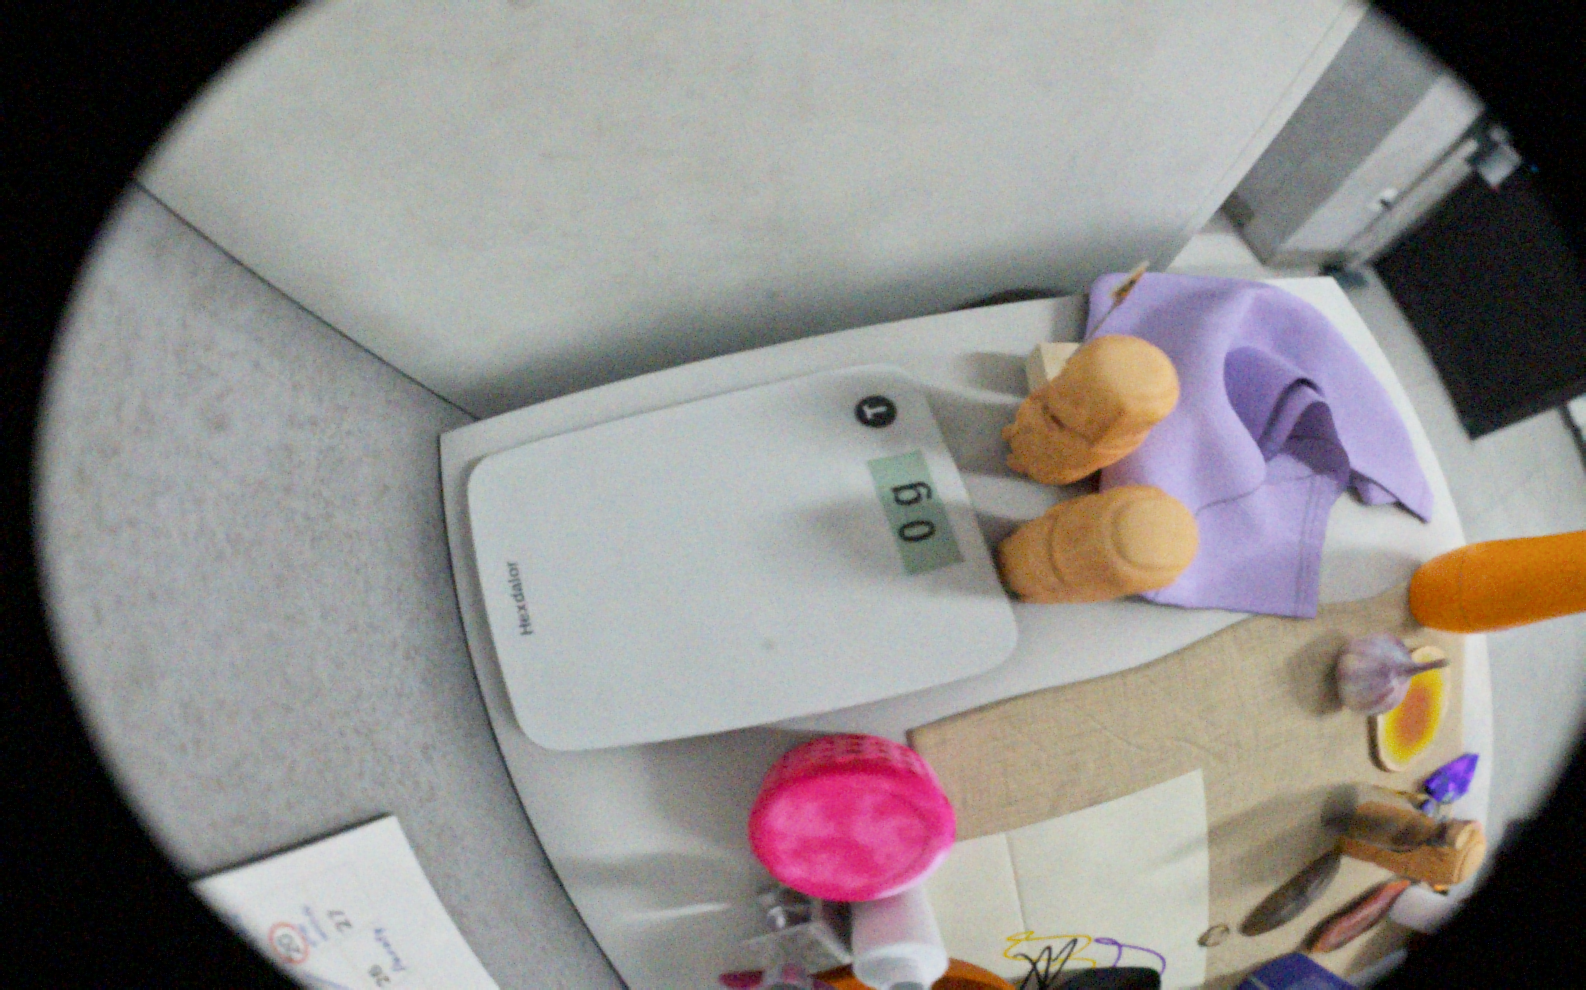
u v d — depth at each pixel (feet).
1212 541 0.816
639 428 0.827
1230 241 4.670
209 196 0.286
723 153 0.570
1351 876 0.613
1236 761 0.723
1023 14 0.390
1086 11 0.379
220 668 0.319
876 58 0.453
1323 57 0.388
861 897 0.546
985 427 0.888
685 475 0.806
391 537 0.698
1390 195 3.119
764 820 0.580
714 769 0.742
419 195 0.467
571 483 0.804
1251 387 0.821
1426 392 4.217
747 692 0.722
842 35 0.411
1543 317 2.514
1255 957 0.573
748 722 0.710
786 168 0.624
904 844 0.570
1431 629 0.737
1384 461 0.815
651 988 0.605
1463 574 0.632
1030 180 0.726
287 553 0.475
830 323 1.083
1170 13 0.364
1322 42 0.356
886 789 0.591
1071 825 0.704
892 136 0.595
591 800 0.722
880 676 0.728
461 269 0.626
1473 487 3.896
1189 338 0.781
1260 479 0.787
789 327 1.062
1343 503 0.850
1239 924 0.611
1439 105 1.691
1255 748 0.727
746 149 0.572
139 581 0.249
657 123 0.492
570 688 0.719
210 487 0.370
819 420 0.829
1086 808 0.712
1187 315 0.821
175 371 0.322
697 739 0.756
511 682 0.719
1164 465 0.764
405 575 0.705
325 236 0.451
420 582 0.738
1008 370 0.917
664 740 0.754
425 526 0.798
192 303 0.337
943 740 0.752
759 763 0.746
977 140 0.622
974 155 0.654
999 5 0.376
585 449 0.819
